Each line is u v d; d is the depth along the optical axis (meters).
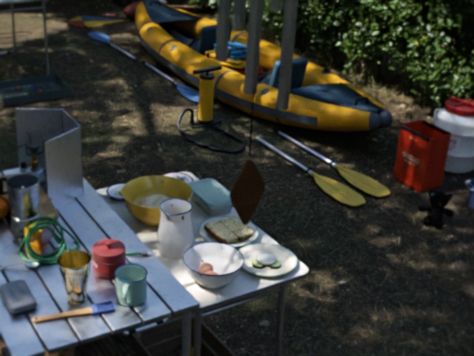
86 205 2.258
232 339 2.900
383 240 3.704
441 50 5.230
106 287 1.857
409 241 3.712
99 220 2.176
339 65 6.598
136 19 6.825
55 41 6.858
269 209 3.954
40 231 1.949
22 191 1.987
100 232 2.111
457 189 4.315
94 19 7.698
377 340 2.947
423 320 3.078
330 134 5.008
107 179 4.180
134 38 7.075
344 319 3.067
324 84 5.158
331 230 3.778
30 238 1.962
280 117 4.896
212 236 2.316
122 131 4.853
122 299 1.742
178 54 5.823
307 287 3.282
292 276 2.136
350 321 3.061
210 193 2.479
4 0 5.312
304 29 6.779
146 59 6.419
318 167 4.491
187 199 2.408
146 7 6.998
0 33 7.057
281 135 4.901
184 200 2.203
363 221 3.886
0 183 2.058
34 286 1.838
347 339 2.945
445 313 3.139
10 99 5.165
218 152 4.624
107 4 8.452
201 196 2.446
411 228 3.841
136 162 4.410
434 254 3.605
